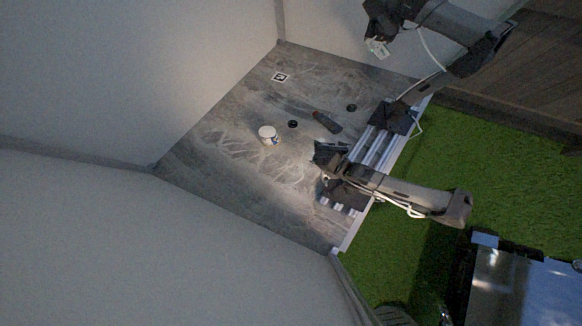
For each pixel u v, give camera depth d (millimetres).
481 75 1367
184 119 825
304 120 894
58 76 431
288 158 826
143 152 745
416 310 1243
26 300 140
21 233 199
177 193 671
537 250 882
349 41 927
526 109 1442
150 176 760
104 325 146
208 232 429
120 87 548
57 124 478
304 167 810
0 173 298
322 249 694
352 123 883
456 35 444
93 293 168
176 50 622
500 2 588
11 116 407
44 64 404
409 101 686
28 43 371
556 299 671
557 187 1511
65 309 145
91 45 447
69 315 142
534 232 1374
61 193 318
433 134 1704
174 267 252
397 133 820
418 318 1228
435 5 428
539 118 1460
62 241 213
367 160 785
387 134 858
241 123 895
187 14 586
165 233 336
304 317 266
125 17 469
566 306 654
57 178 370
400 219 1449
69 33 408
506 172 1564
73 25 406
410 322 1123
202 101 853
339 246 696
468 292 799
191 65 701
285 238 699
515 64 1214
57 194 310
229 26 742
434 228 1421
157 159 827
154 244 286
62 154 506
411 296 1271
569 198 1479
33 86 409
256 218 738
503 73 1293
